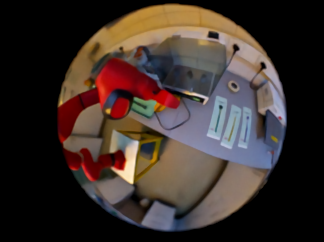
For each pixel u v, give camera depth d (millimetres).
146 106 440
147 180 1142
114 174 1304
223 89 366
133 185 1114
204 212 449
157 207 724
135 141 548
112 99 137
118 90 140
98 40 250
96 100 181
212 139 324
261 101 242
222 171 925
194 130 353
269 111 197
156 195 1021
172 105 259
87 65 678
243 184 347
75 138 734
